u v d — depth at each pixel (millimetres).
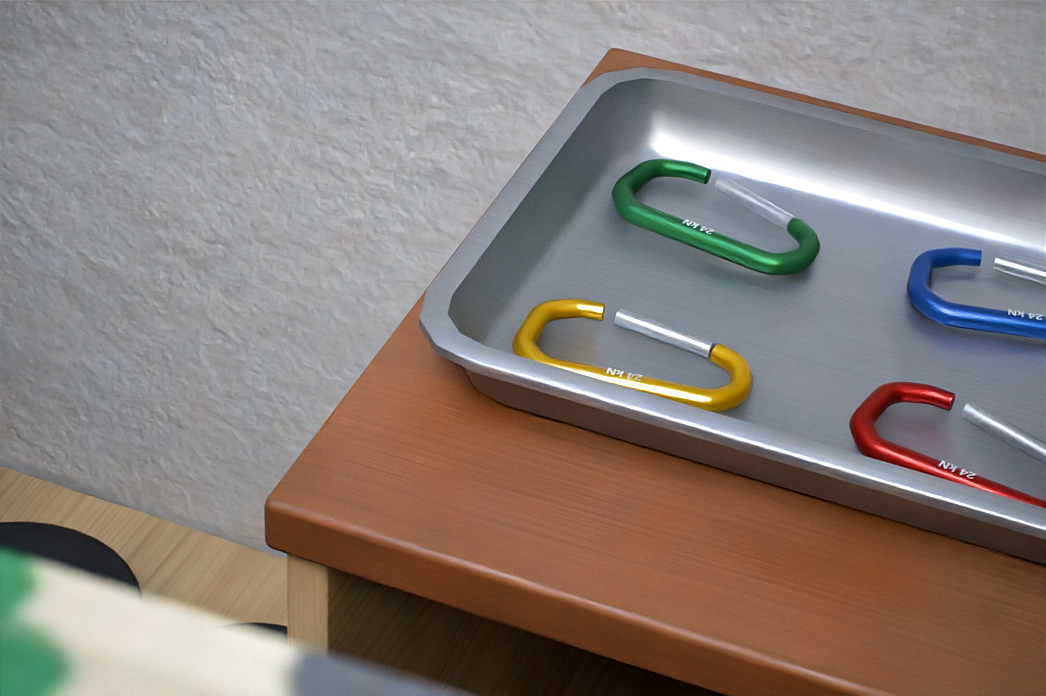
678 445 887
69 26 1279
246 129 1272
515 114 1198
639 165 1038
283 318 1340
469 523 862
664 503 876
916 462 884
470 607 855
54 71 1302
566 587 837
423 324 901
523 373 878
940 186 1027
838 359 952
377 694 196
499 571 843
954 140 1027
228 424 1407
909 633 828
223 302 1351
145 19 1256
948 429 919
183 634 200
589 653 1369
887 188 1036
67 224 1364
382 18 1196
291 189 1284
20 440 1488
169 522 1467
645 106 1059
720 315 971
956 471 879
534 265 986
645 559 851
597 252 1003
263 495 1430
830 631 826
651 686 1351
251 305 1344
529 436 904
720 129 1054
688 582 843
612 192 1025
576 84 1173
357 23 1204
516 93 1190
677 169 1041
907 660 817
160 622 201
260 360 1366
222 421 1407
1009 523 828
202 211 1318
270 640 200
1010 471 901
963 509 833
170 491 1460
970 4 1066
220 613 1405
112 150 1318
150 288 1368
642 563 849
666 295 981
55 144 1332
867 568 854
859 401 930
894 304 984
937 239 1025
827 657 816
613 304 973
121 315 1389
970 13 1069
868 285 994
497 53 1181
